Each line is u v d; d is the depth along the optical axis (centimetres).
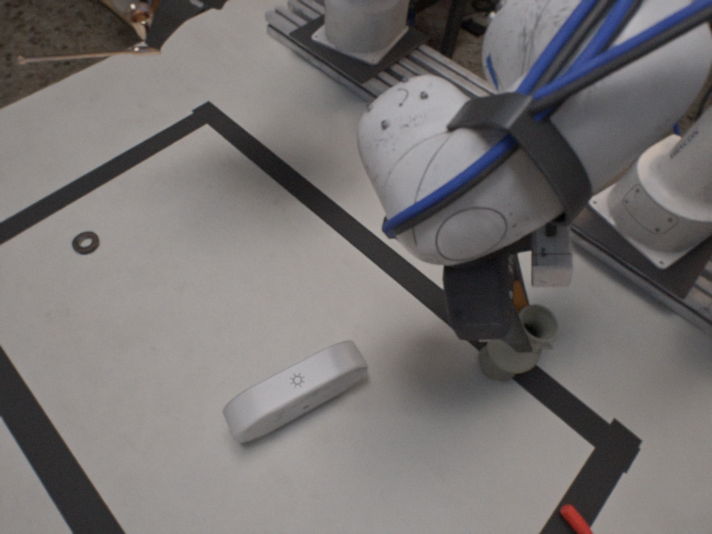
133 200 64.4
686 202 52.8
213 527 44.9
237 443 48.9
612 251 58.7
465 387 53.2
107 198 64.4
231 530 44.9
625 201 57.2
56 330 54.3
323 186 67.4
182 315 56.0
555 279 30.0
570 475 48.9
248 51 82.4
